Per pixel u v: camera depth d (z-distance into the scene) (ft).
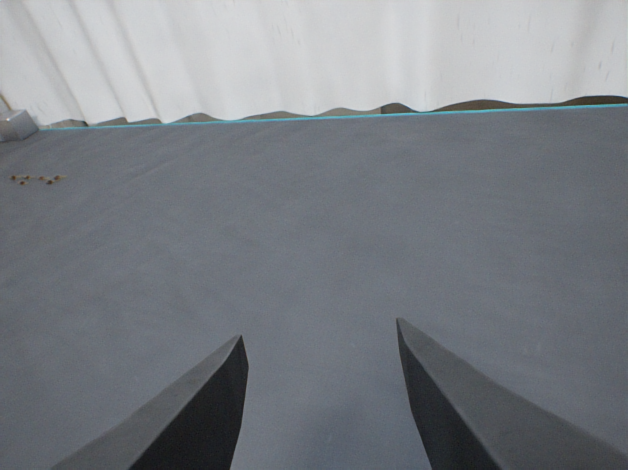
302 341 0.848
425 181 1.195
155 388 0.825
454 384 0.228
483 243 0.967
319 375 0.782
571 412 0.653
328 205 1.191
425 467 0.631
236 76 1.679
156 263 1.129
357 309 0.885
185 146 1.675
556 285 0.841
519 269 0.889
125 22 1.632
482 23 1.355
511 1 1.289
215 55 1.619
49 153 1.881
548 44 1.306
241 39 1.585
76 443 0.765
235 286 1.006
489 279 0.883
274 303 0.941
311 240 1.086
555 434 0.179
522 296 0.835
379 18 1.428
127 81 1.881
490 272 0.897
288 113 7.739
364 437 0.681
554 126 1.295
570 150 1.184
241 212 1.243
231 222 1.213
